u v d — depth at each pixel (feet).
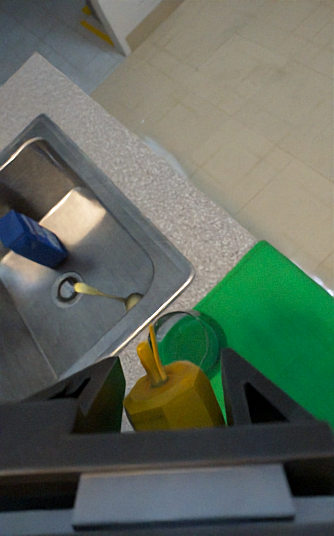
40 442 0.226
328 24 5.219
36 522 0.209
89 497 0.202
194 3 6.485
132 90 6.311
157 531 0.177
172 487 0.202
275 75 5.264
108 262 2.412
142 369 1.487
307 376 1.249
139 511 0.193
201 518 0.187
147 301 1.577
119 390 0.390
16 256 2.756
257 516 0.186
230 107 5.373
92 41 7.262
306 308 1.306
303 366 1.264
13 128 2.404
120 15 6.056
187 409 0.343
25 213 2.648
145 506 0.195
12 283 2.676
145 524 0.191
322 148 4.595
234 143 5.126
